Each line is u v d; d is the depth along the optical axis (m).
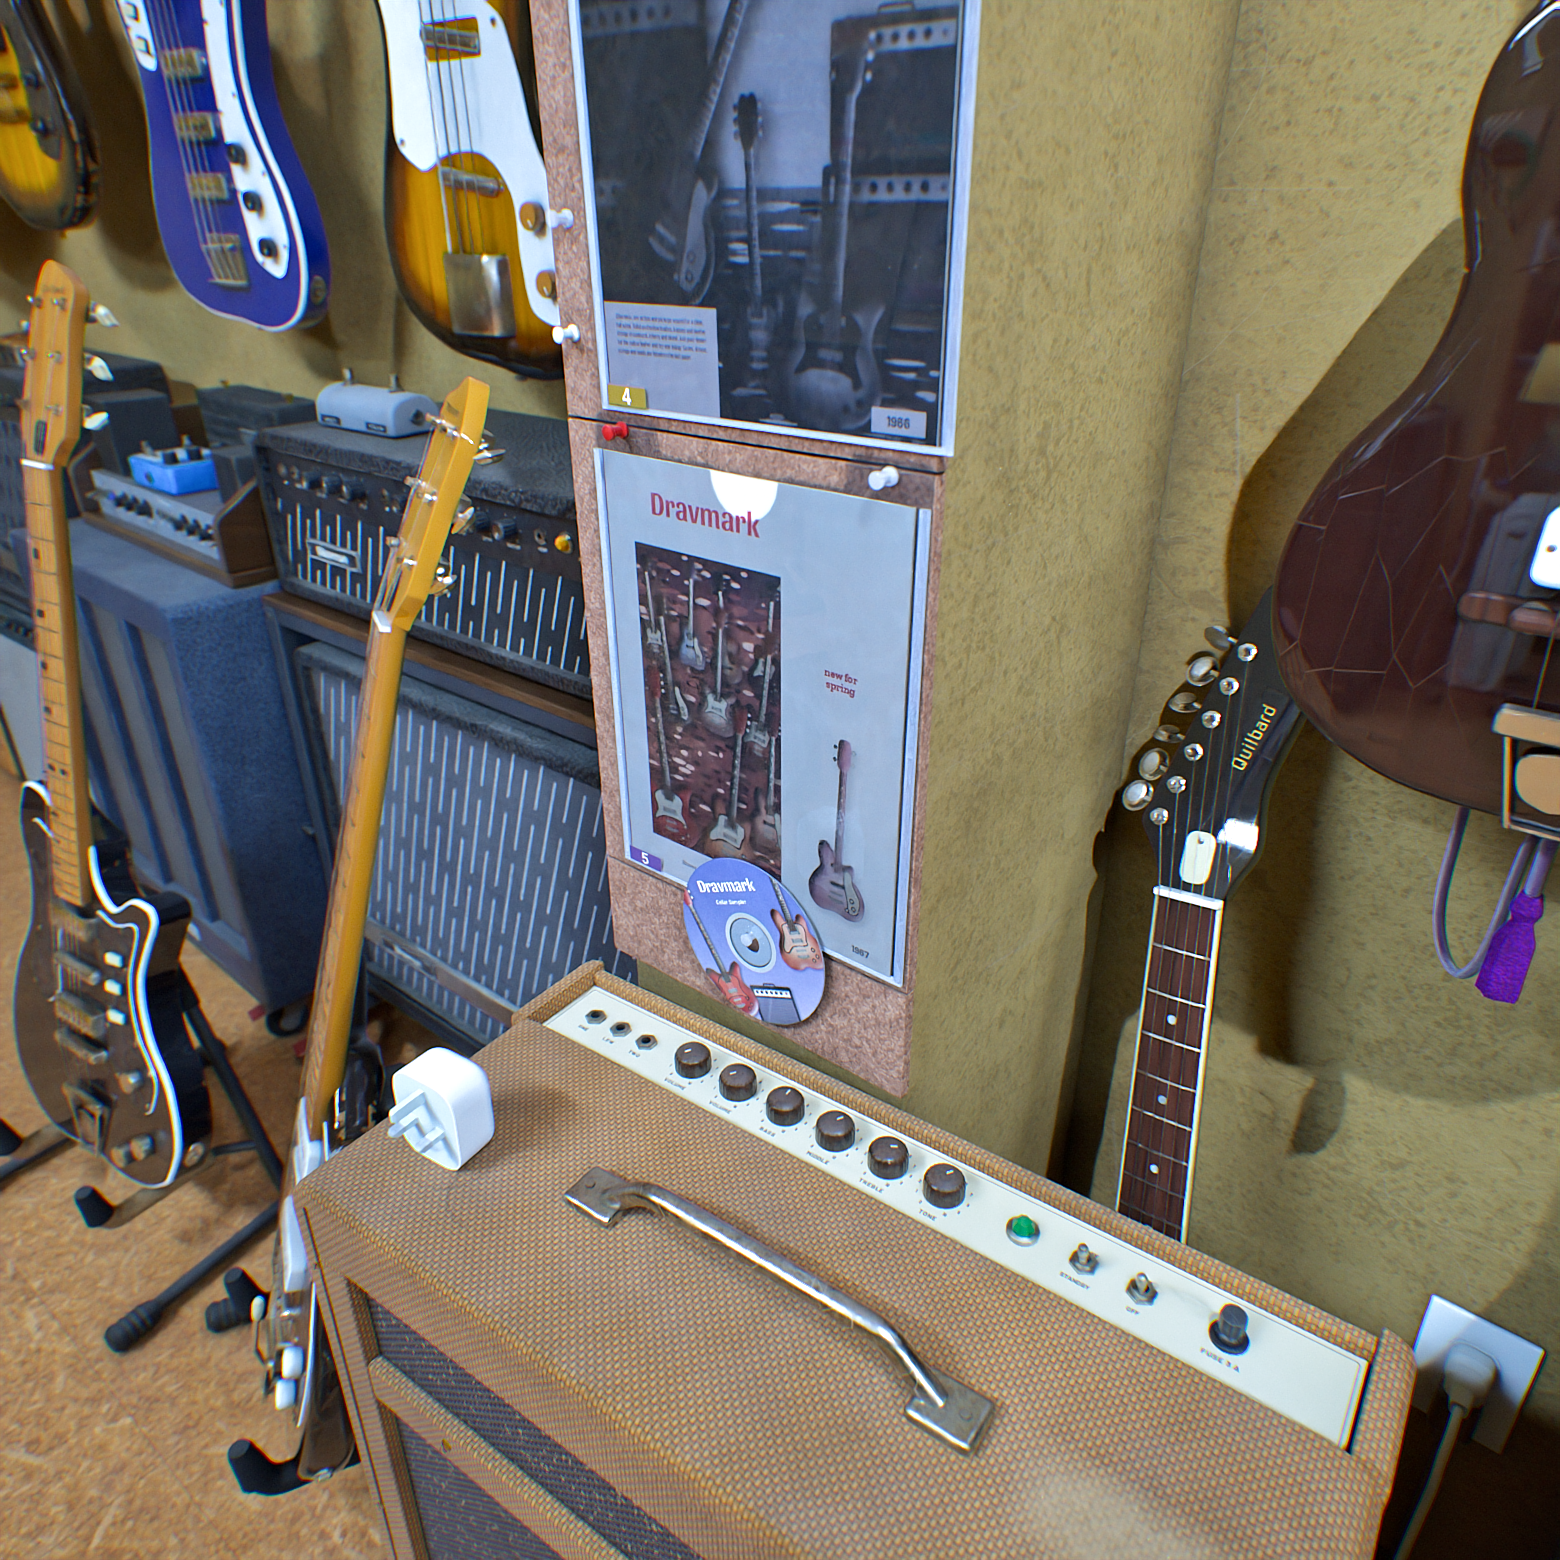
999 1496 0.506
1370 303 0.654
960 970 0.733
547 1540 0.653
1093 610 0.732
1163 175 0.631
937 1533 0.493
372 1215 0.646
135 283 1.920
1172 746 0.829
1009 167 0.512
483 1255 0.621
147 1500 1.116
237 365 1.811
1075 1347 0.570
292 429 1.243
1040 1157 0.986
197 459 1.520
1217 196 0.683
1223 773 0.732
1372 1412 0.541
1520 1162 0.780
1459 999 0.765
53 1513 1.108
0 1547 1.083
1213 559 0.761
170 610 1.354
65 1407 1.202
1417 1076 0.803
